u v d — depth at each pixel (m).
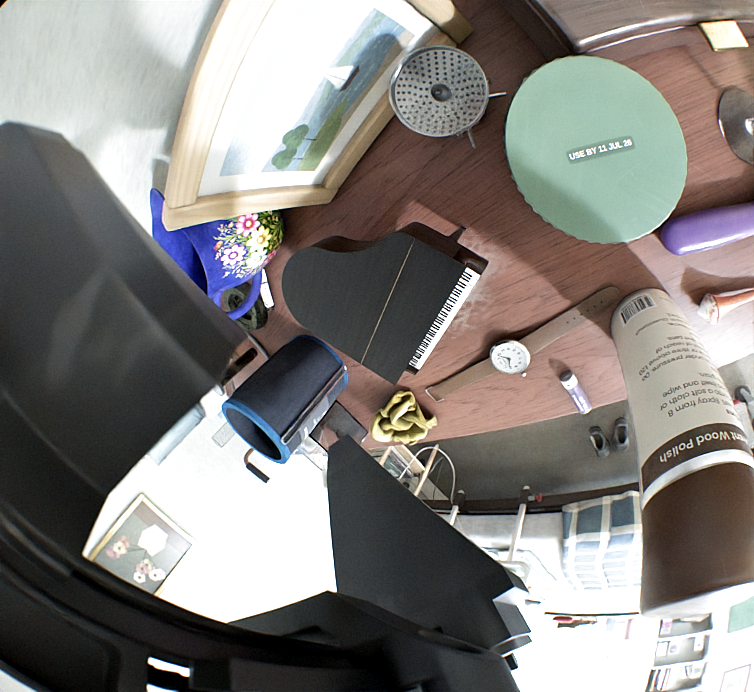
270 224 0.258
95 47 0.053
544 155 0.107
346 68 0.123
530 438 1.472
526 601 2.052
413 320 0.197
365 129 0.184
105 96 0.095
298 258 0.209
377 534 0.077
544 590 2.100
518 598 0.058
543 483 1.642
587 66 0.069
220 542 1.123
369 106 0.168
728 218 0.094
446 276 0.167
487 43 0.122
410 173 0.212
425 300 0.183
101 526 0.765
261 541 1.260
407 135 0.193
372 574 0.068
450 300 0.198
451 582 0.058
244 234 0.232
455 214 0.218
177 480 1.101
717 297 0.128
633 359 0.147
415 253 0.167
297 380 0.336
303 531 1.432
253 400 0.300
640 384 0.131
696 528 0.054
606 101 0.076
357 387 0.411
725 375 0.714
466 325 0.275
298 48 0.094
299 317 0.248
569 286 0.206
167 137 0.190
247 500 1.299
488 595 0.051
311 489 1.561
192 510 1.096
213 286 0.228
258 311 0.395
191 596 0.905
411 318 0.197
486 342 0.276
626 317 0.173
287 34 0.082
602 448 1.190
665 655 0.932
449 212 0.219
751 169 0.066
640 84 0.060
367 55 0.120
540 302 0.227
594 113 0.082
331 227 0.276
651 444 0.102
